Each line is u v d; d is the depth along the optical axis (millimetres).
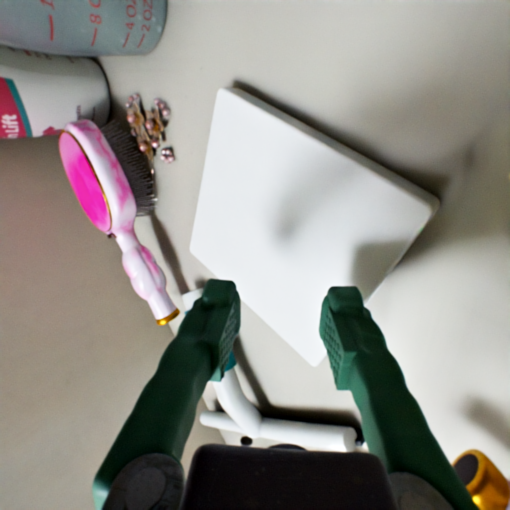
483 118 125
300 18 160
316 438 236
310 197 175
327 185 165
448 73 127
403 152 151
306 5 156
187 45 219
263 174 191
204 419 369
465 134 131
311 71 168
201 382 115
